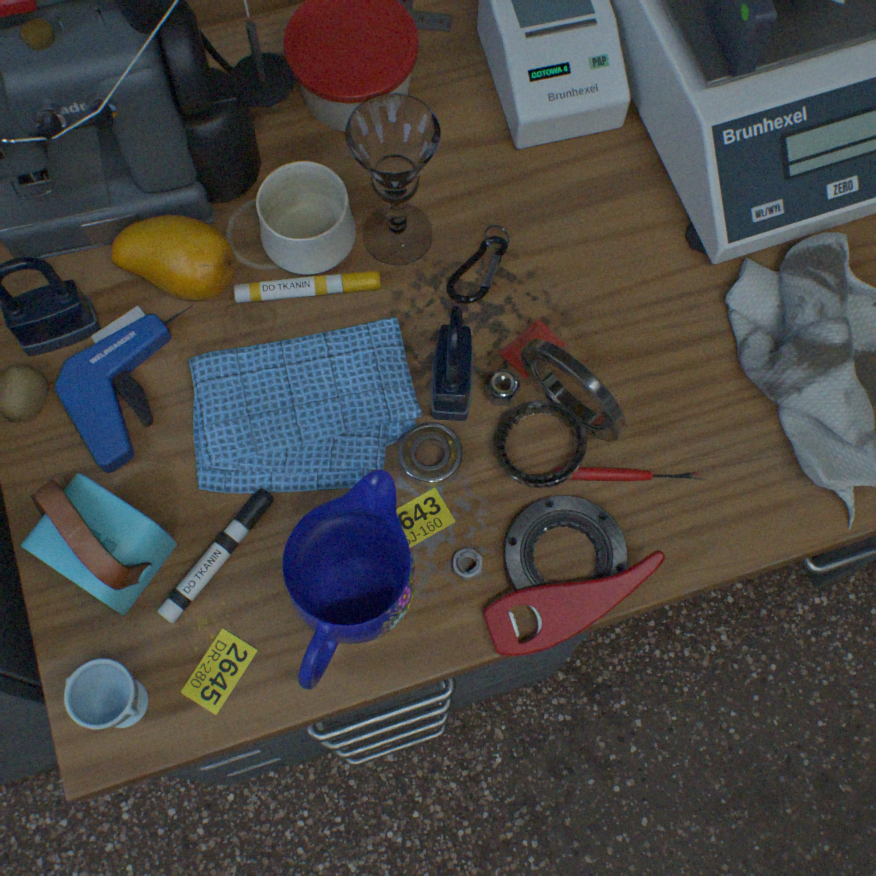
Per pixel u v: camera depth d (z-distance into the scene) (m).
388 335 0.967
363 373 0.950
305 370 0.951
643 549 0.919
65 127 0.861
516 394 0.958
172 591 0.903
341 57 1.002
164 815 1.579
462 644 0.891
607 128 1.046
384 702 1.161
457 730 1.623
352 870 1.557
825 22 0.935
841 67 0.944
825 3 0.942
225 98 0.920
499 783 1.599
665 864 1.564
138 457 0.942
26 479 0.934
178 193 0.973
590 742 1.620
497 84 1.053
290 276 1.001
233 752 1.136
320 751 1.463
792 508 0.933
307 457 0.932
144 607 0.898
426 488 0.935
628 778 1.603
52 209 0.963
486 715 1.631
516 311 0.992
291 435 0.931
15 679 1.047
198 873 1.554
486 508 0.930
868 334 0.983
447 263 1.008
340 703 0.874
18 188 0.969
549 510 0.913
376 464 0.931
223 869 1.556
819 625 1.681
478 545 0.919
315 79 0.994
